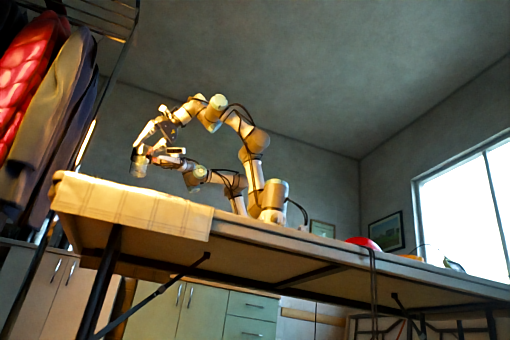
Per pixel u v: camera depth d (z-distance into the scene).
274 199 1.211
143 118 3.884
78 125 1.555
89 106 1.603
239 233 0.954
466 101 3.313
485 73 3.192
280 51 3.297
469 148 3.130
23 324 2.208
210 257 1.345
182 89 3.955
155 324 2.593
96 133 3.616
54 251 2.417
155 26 3.217
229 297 2.871
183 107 1.402
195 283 2.817
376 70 3.360
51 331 2.246
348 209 4.417
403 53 3.146
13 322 1.060
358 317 3.518
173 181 3.712
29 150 1.092
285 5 2.866
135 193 0.885
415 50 3.101
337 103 3.844
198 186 1.665
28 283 1.111
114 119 3.752
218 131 4.177
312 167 4.480
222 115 1.325
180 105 4.130
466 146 3.168
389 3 2.741
